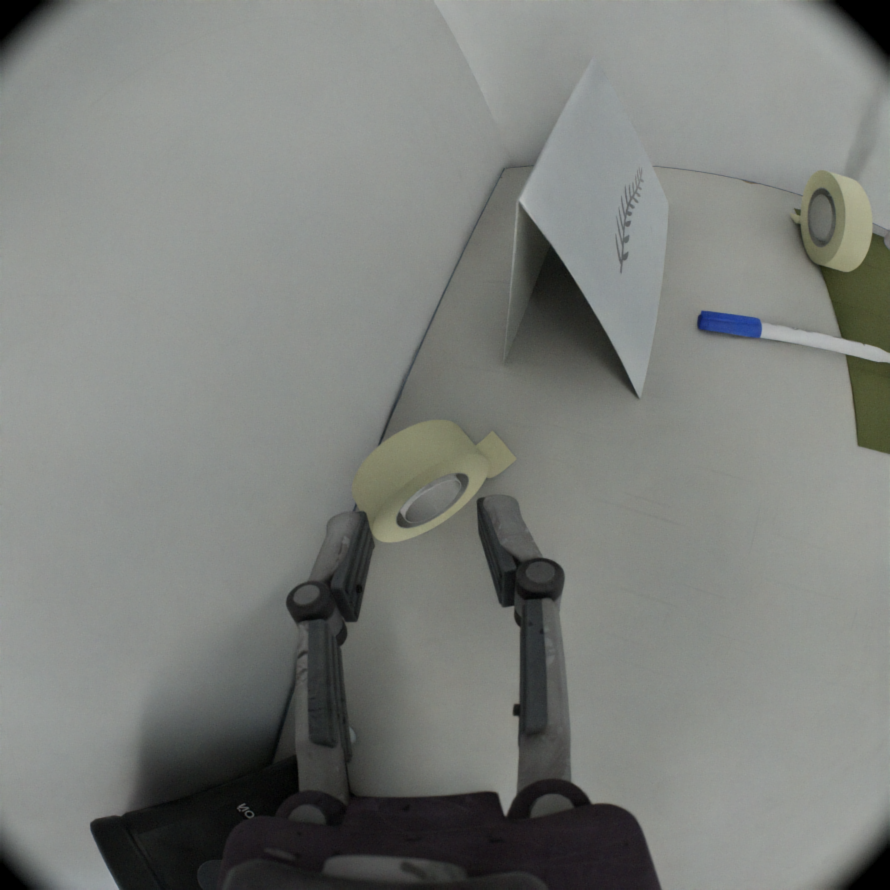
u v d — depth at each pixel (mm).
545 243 151
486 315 182
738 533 99
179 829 55
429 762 124
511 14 95
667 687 94
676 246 139
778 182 116
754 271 114
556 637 57
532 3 82
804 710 58
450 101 150
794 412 95
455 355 183
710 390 118
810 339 90
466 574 147
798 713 59
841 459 79
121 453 81
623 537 122
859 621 56
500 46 123
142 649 91
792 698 63
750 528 97
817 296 93
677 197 144
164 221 70
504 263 187
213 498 116
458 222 200
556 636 58
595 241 89
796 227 101
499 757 112
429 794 117
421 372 190
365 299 157
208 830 64
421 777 122
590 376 146
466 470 129
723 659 87
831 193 57
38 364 50
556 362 155
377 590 165
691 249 134
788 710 62
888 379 65
